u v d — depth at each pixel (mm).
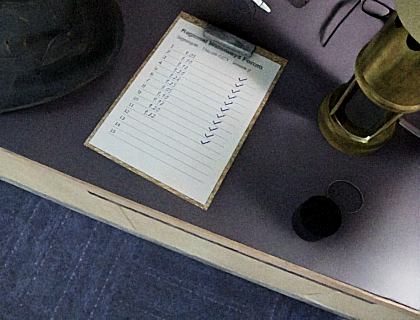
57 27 580
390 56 428
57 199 1259
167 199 567
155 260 1402
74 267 1372
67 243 1402
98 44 653
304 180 593
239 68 655
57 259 1378
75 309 1320
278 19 708
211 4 710
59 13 569
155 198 566
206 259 1211
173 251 1418
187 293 1367
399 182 603
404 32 397
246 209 570
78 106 614
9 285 1332
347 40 701
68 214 1441
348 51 692
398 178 605
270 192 582
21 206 1439
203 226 556
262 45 683
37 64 603
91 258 1388
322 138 622
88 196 945
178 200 568
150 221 932
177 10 700
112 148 586
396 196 593
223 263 1145
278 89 651
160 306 1344
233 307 1359
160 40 668
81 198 1024
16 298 1318
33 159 576
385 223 576
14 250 1378
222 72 650
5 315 1295
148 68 643
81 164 578
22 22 540
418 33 374
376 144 584
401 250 562
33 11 536
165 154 588
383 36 436
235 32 689
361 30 713
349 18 722
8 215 1423
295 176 594
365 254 556
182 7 703
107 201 903
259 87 644
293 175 595
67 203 1256
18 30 549
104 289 1352
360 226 572
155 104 619
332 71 673
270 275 1013
